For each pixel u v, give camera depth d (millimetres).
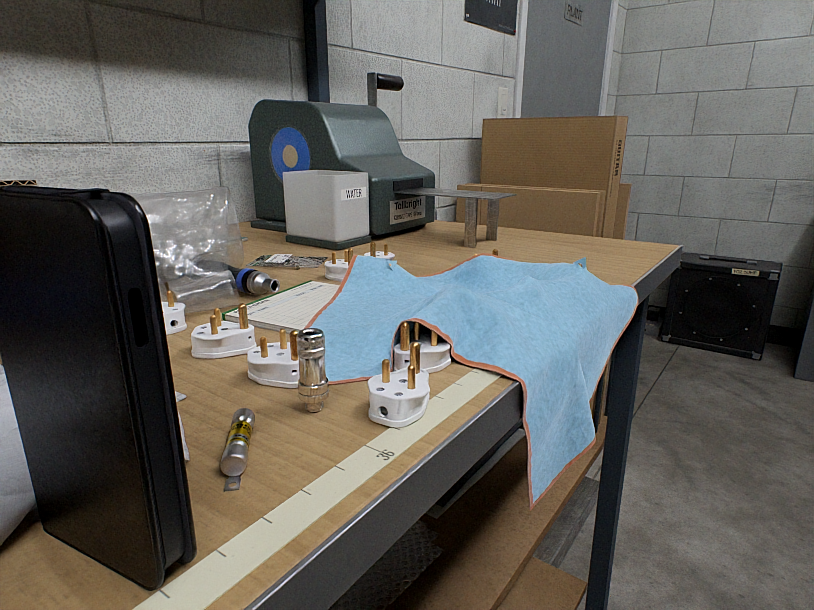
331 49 1237
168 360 199
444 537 752
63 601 216
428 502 313
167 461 209
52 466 230
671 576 1361
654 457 1849
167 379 201
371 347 447
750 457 1856
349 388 389
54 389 212
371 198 893
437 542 743
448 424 341
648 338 2912
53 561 235
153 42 915
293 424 342
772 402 2231
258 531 250
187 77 972
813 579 1362
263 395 379
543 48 2142
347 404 367
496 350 420
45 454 230
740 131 2705
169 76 946
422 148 1595
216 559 234
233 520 258
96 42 846
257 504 269
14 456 248
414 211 987
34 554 239
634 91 2932
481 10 1715
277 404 367
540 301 499
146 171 942
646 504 1617
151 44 913
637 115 2951
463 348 435
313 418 349
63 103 824
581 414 490
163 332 196
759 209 2738
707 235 2896
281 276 694
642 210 3052
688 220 2931
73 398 206
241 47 1050
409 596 658
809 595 1316
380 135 1016
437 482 318
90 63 844
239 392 384
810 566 1401
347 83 1297
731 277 2615
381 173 914
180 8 942
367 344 449
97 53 850
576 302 532
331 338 458
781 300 2779
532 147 1672
